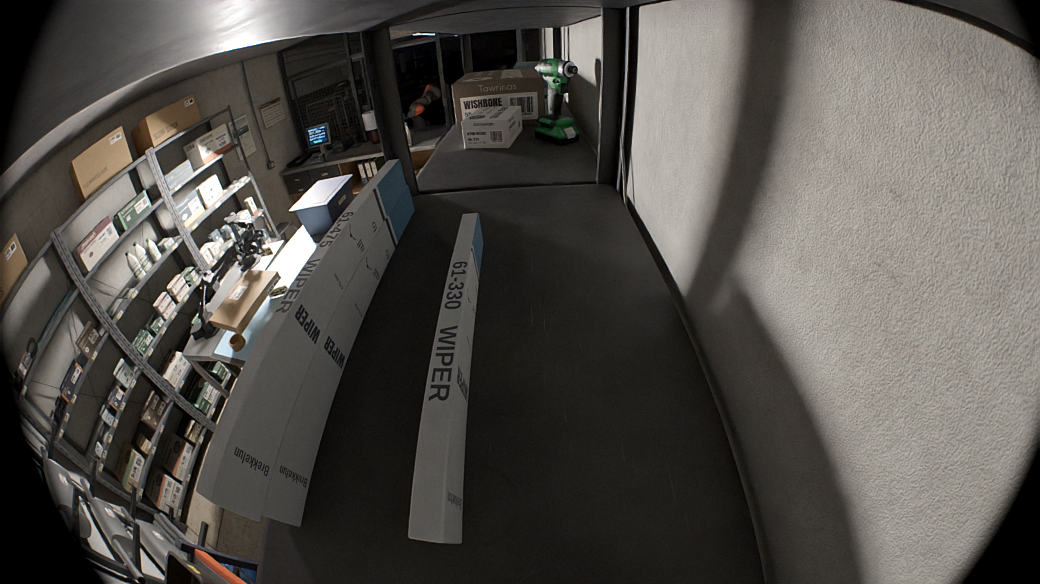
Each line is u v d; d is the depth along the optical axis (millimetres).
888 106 76
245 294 1131
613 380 285
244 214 2130
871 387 93
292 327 221
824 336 140
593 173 665
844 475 91
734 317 254
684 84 309
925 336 61
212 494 82
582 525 178
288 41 2294
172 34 56
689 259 349
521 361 310
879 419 80
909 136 67
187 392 1329
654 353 306
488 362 310
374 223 404
